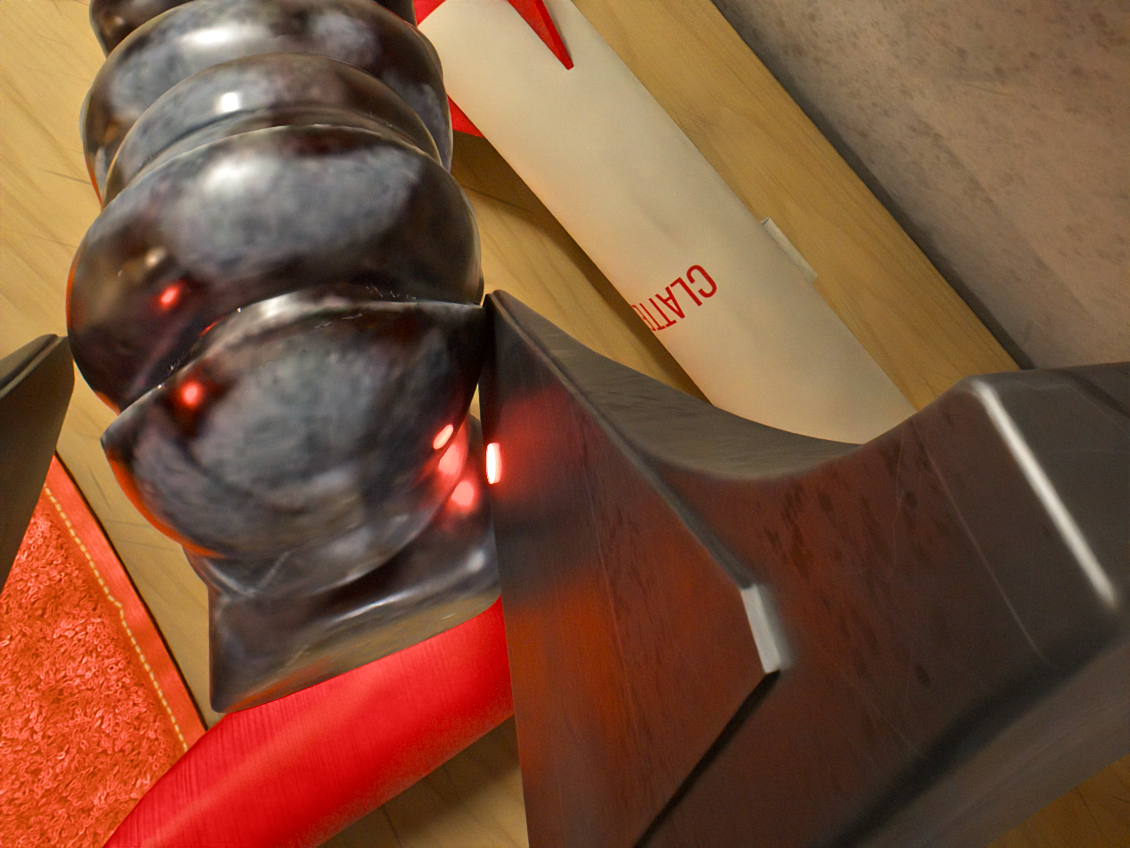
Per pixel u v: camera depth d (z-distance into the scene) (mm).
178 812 255
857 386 318
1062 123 367
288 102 119
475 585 127
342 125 117
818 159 454
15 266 302
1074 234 401
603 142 304
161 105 119
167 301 102
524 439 113
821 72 450
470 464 131
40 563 281
